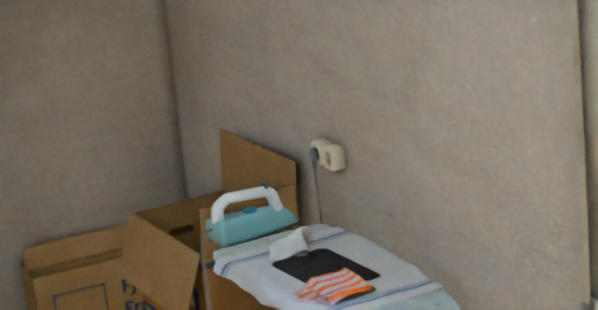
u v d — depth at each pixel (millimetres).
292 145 4776
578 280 3468
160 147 5686
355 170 4406
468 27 3668
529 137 3528
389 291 3948
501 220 3724
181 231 5261
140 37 5554
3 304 5547
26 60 5382
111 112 5569
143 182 5687
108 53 5513
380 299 3902
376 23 4093
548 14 3348
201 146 5519
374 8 4084
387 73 4098
